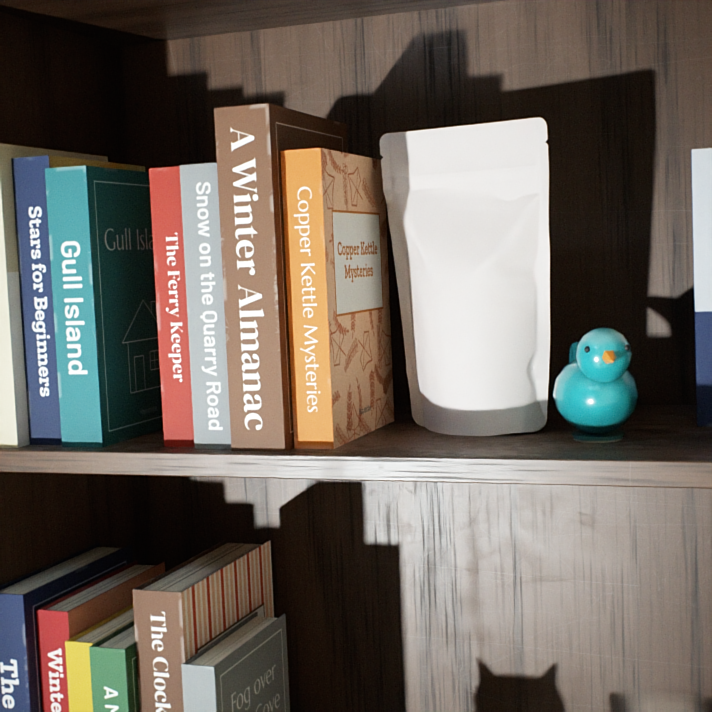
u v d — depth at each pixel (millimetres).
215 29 1043
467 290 838
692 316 948
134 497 1116
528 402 838
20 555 949
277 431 808
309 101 1043
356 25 1022
